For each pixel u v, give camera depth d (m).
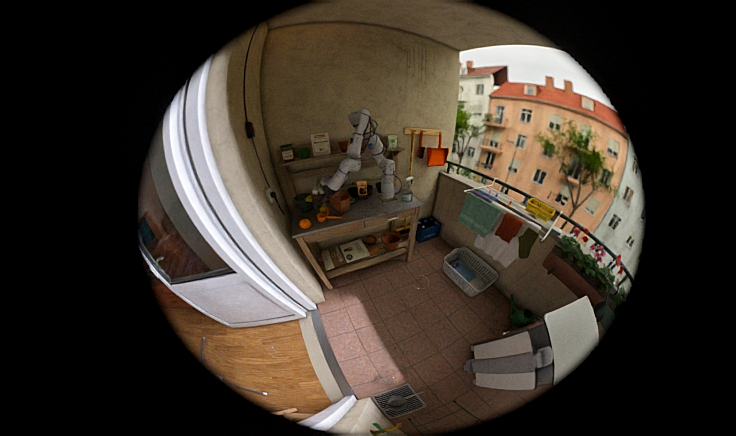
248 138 0.500
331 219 0.989
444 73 0.966
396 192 1.240
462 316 1.113
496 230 0.853
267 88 0.570
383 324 1.086
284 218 0.969
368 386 0.592
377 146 0.886
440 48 0.764
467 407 0.318
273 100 0.648
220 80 0.168
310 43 0.459
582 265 0.457
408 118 1.156
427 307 1.222
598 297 0.283
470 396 0.423
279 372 0.540
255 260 0.620
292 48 0.433
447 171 1.647
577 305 0.330
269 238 0.661
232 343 0.590
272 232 0.674
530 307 0.937
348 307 1.210
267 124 0.730
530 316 0.870
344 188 1.270
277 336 0.842
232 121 0.334
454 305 1.219
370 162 1.232
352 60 0.677
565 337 0.228
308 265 1.226
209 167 0.317
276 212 0.824
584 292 0.402
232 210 0.466
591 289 0.355
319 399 0.409
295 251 0.991
